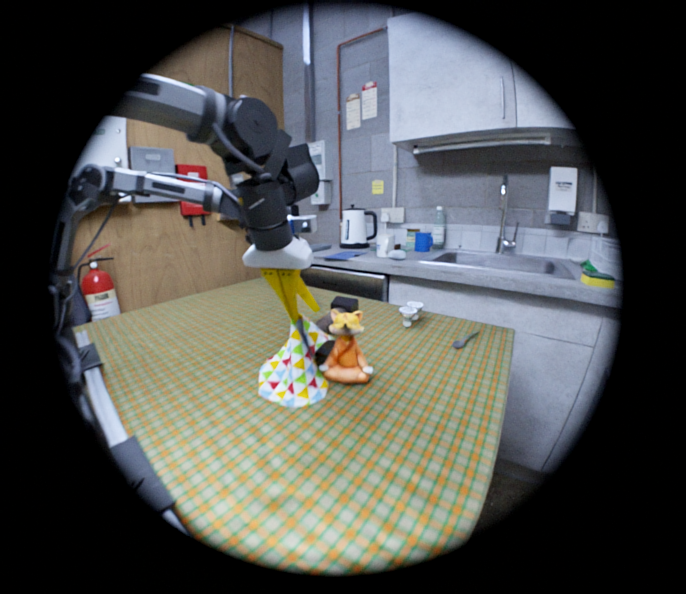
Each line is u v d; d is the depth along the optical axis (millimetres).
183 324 742
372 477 288
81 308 899
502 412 376
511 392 828
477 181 1209
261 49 1574
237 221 1714
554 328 708
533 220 1099
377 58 1331
